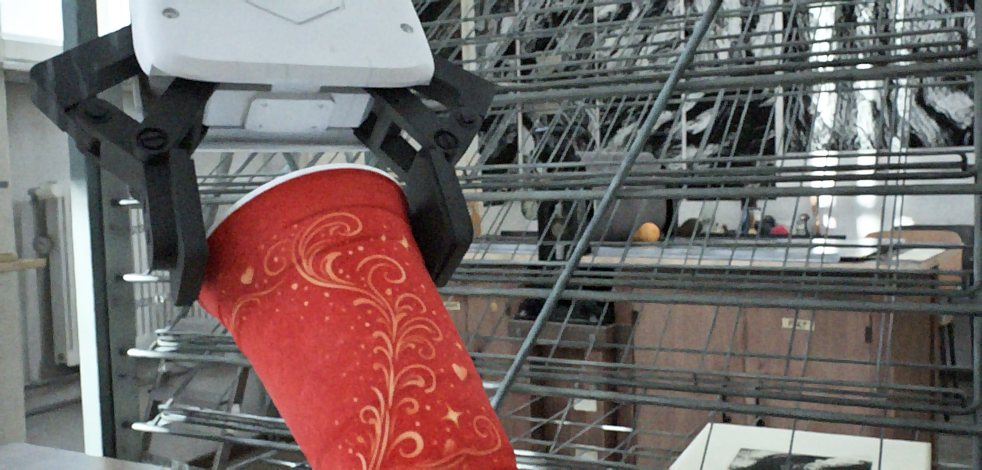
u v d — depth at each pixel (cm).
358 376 25.8
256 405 395.5
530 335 75.2
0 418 276.4
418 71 32.6
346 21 32.4
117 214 100.7
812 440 114.5
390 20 33.4
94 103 28.8
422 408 25.4
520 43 586.4
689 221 312.2
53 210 299.2
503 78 77.9
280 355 27.1
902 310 63.7
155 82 32.3
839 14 496.9
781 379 68.3
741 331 251.6
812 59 504.9
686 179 71.4
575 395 75.7
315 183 28.8
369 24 32.8
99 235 99.1
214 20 30.2
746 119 523.8
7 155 278.2
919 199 485.1
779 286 68.7
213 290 29.2
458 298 306.3
